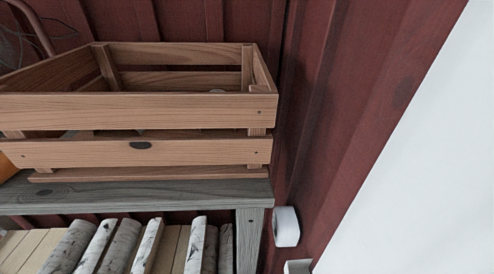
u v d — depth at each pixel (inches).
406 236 5.13
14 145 9.96
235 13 19.43
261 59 13.36
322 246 10.48
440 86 4.12
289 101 19.06
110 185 11.57
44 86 12.15
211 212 39.57
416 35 4.96
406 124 4.91
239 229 13.48
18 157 10.43
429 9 4.62
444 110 4.10
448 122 4.04
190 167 12.29
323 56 10.51
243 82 18.45
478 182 3.61
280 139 21.94
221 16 18.99
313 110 12.45
